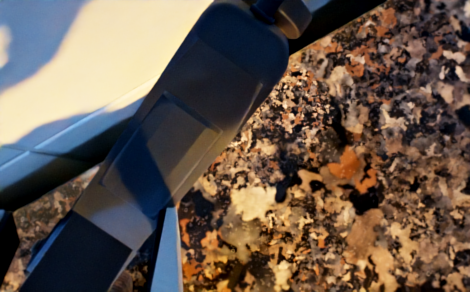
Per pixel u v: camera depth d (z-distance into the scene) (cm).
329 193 34.5
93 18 28.1
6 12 24.8
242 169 35.7
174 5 30.5
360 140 34.4
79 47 29.9
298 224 34.7
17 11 25.1
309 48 35.6
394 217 33.6
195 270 35.7
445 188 33.2
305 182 34.9
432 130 33.6
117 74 34.5
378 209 33.9
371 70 34.7
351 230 34.1
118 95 37.2
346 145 34.6
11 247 18.2
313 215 34.6
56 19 26.9
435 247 33.0
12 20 25.5
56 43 28.6
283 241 34.8
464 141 33.2
